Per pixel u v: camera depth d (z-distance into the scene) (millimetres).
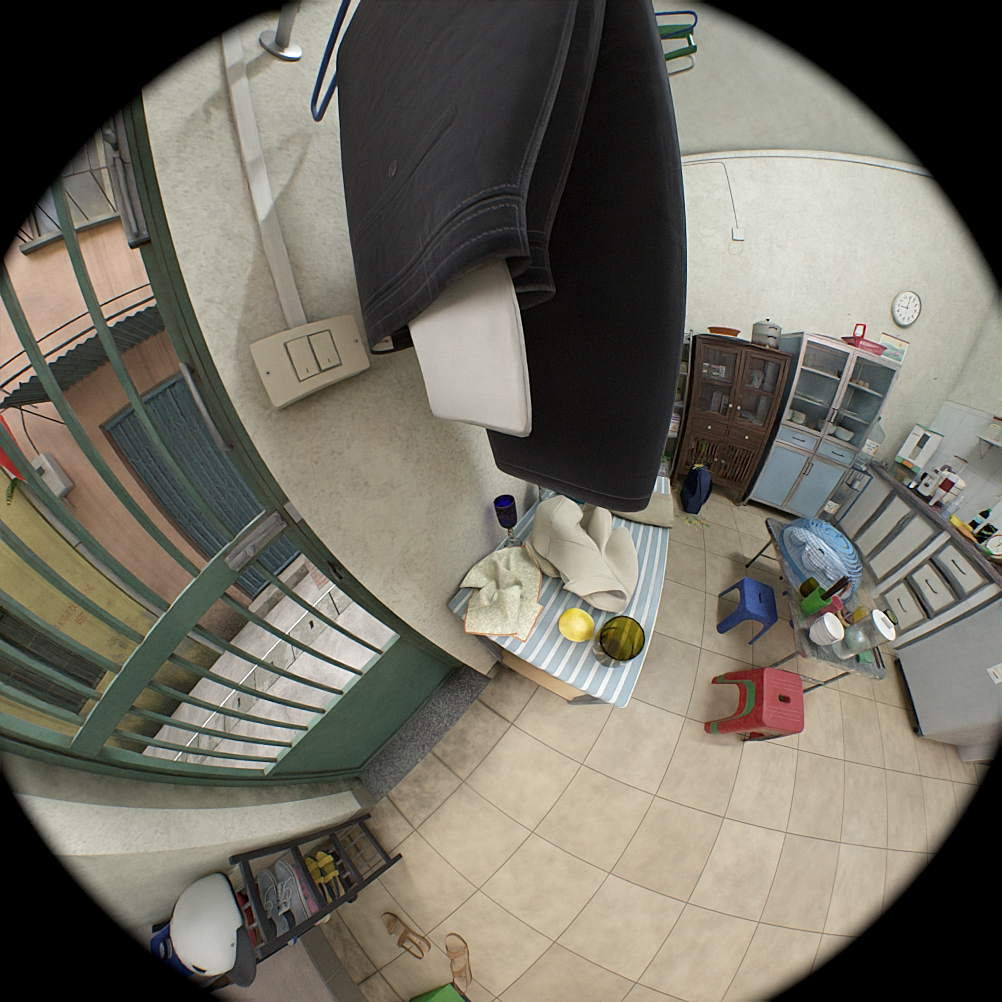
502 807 411
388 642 612
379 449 275
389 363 237
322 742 382
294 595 337
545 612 408
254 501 1464
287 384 128
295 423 170
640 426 111
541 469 190
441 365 113
